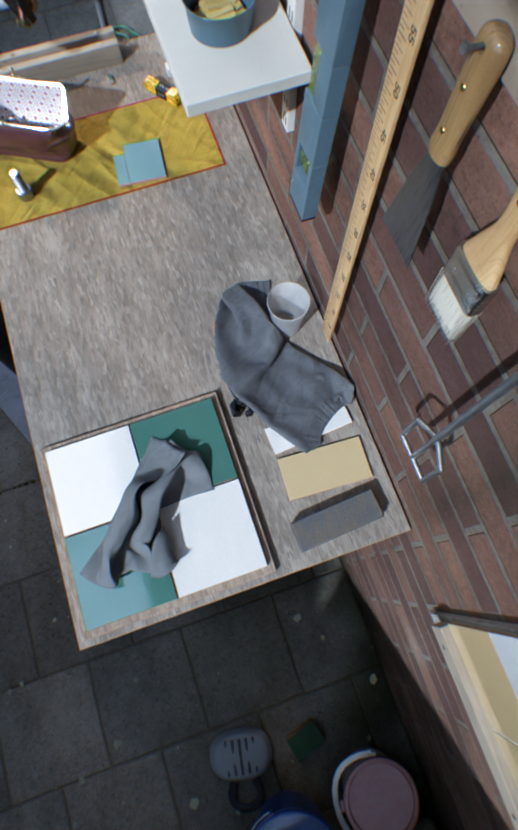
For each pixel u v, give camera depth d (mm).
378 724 1584
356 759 1446
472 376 553
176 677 1623
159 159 1113
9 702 1605
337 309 830
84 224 1077
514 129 385
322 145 620
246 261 1051
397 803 1399
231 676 1623
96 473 909
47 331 1009
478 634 708
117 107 1162
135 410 963
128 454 918
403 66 447
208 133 1141
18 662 1637
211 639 1653
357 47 566
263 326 964
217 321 987
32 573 1712
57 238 1068
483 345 514
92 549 872
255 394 956
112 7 2423
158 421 935
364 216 620
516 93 348
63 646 1649
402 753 1563
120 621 849
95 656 1641
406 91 503
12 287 1037
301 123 639
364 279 756
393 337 722
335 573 1708
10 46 2359
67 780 1546
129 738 1576
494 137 408
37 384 978
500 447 544
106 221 1079
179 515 888
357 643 1649
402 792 1406
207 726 1587
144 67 1196
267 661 1635
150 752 1570
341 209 756
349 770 1464
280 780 1545
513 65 343
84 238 1068
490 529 625
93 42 1174
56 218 1082
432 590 910
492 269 398
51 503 904
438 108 464
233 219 1079
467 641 758
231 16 655
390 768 1422
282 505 913
